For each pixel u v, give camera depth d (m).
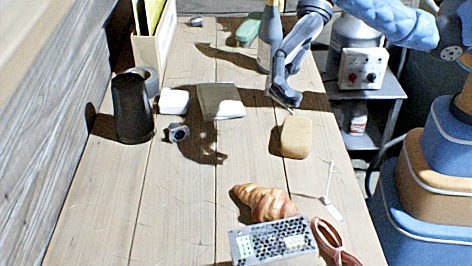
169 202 0.804
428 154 1.227
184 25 1.409
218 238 0.740
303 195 0.819
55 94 0.785
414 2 2.096
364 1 0.766
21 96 0.653
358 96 1.822
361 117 2.018
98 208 0.793
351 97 1.817
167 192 0.824
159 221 0.769
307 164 0.887
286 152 0.890
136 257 0.710
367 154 2.182
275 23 1.074
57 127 0.791
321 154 0.911
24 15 0.326
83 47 0.948
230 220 0.771
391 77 1.944
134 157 0.903
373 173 2.073
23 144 0.657
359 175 2.062
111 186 0.837
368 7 0.775
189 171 0.870
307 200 0.809
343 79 1.801
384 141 1.993
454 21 0.818
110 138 0.952
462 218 1.236
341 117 1.982
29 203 0.671
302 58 0.772
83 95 0.939
